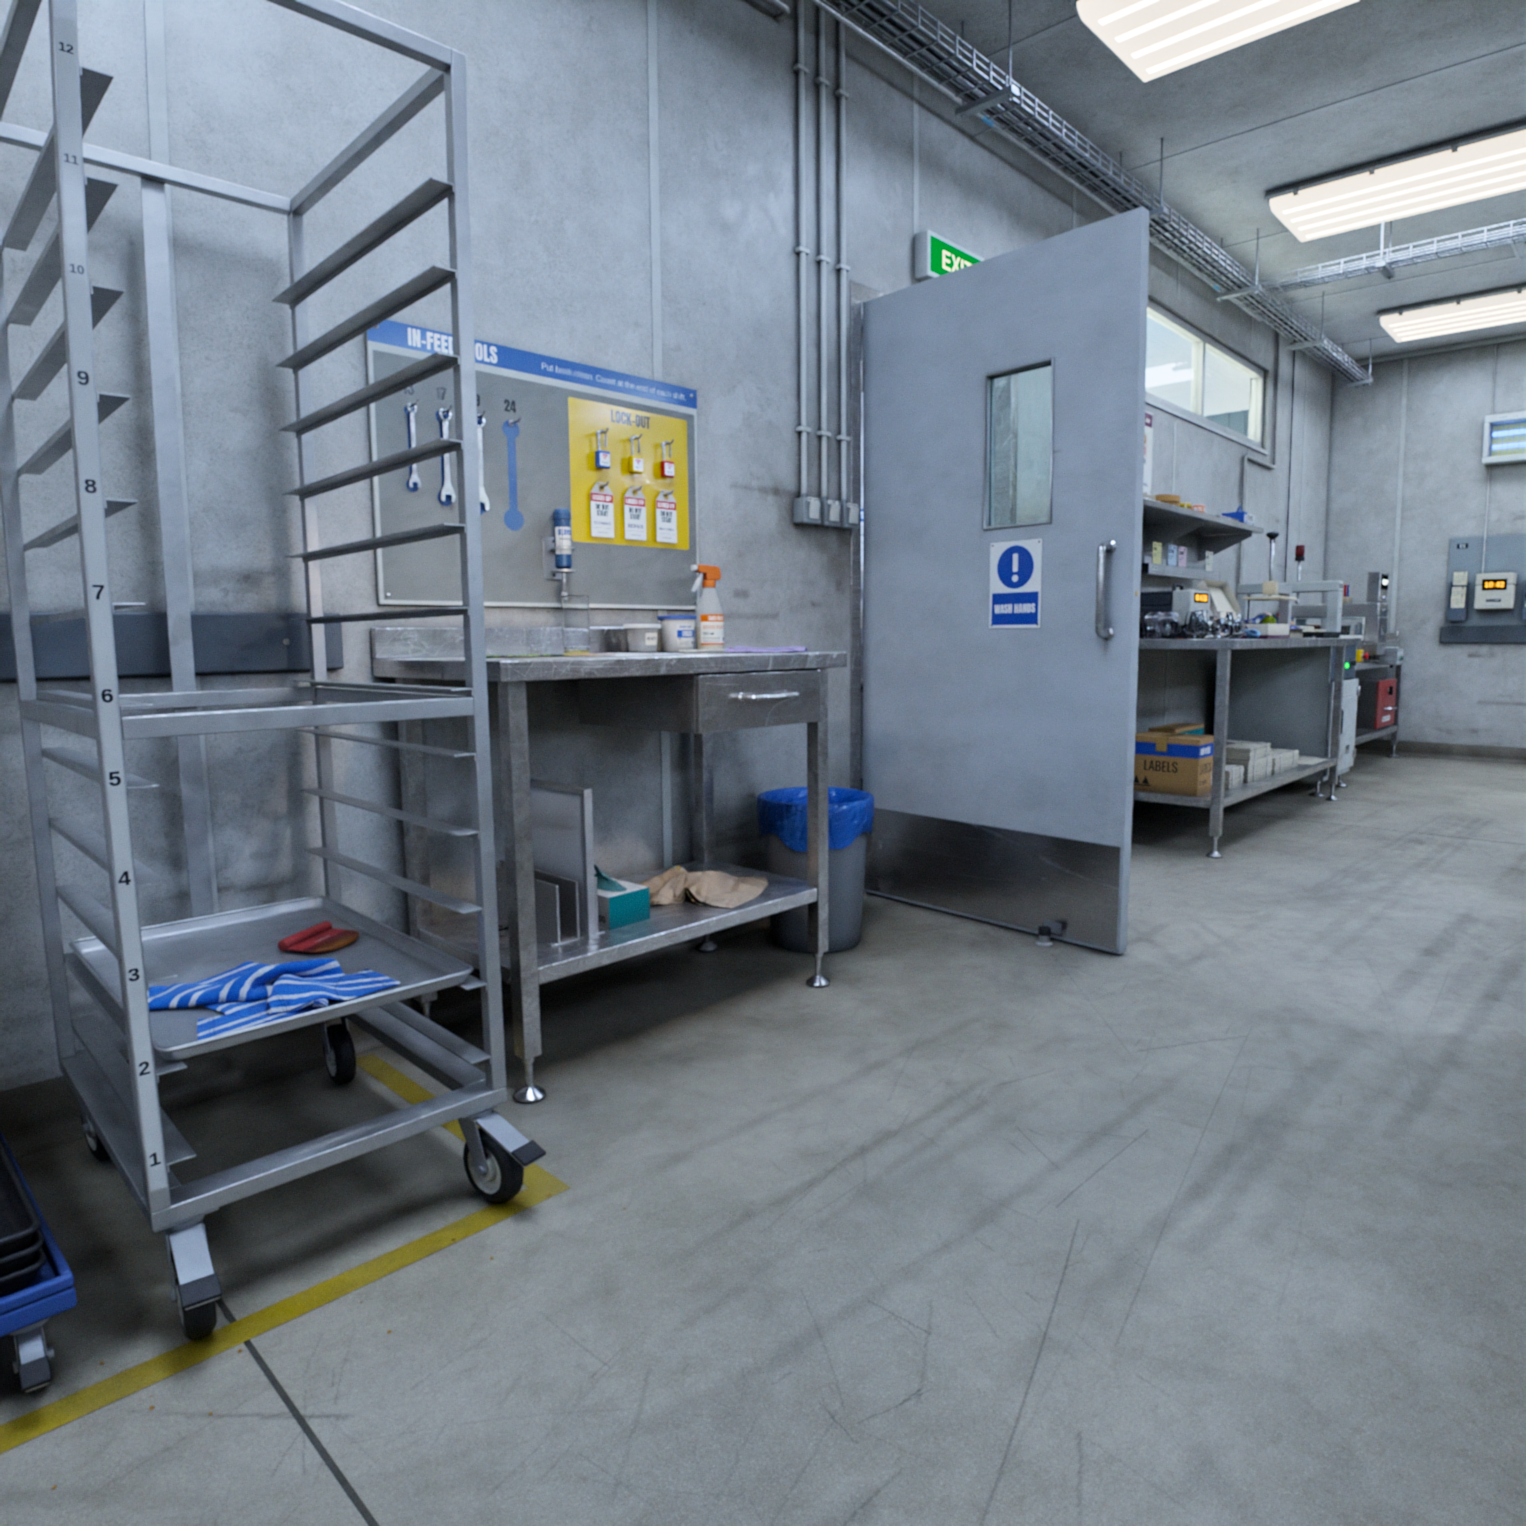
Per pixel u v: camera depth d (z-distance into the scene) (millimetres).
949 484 3036
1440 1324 1234
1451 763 6755
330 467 2034
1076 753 2789
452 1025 2302
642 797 2722
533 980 1896
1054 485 2763
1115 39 3128
